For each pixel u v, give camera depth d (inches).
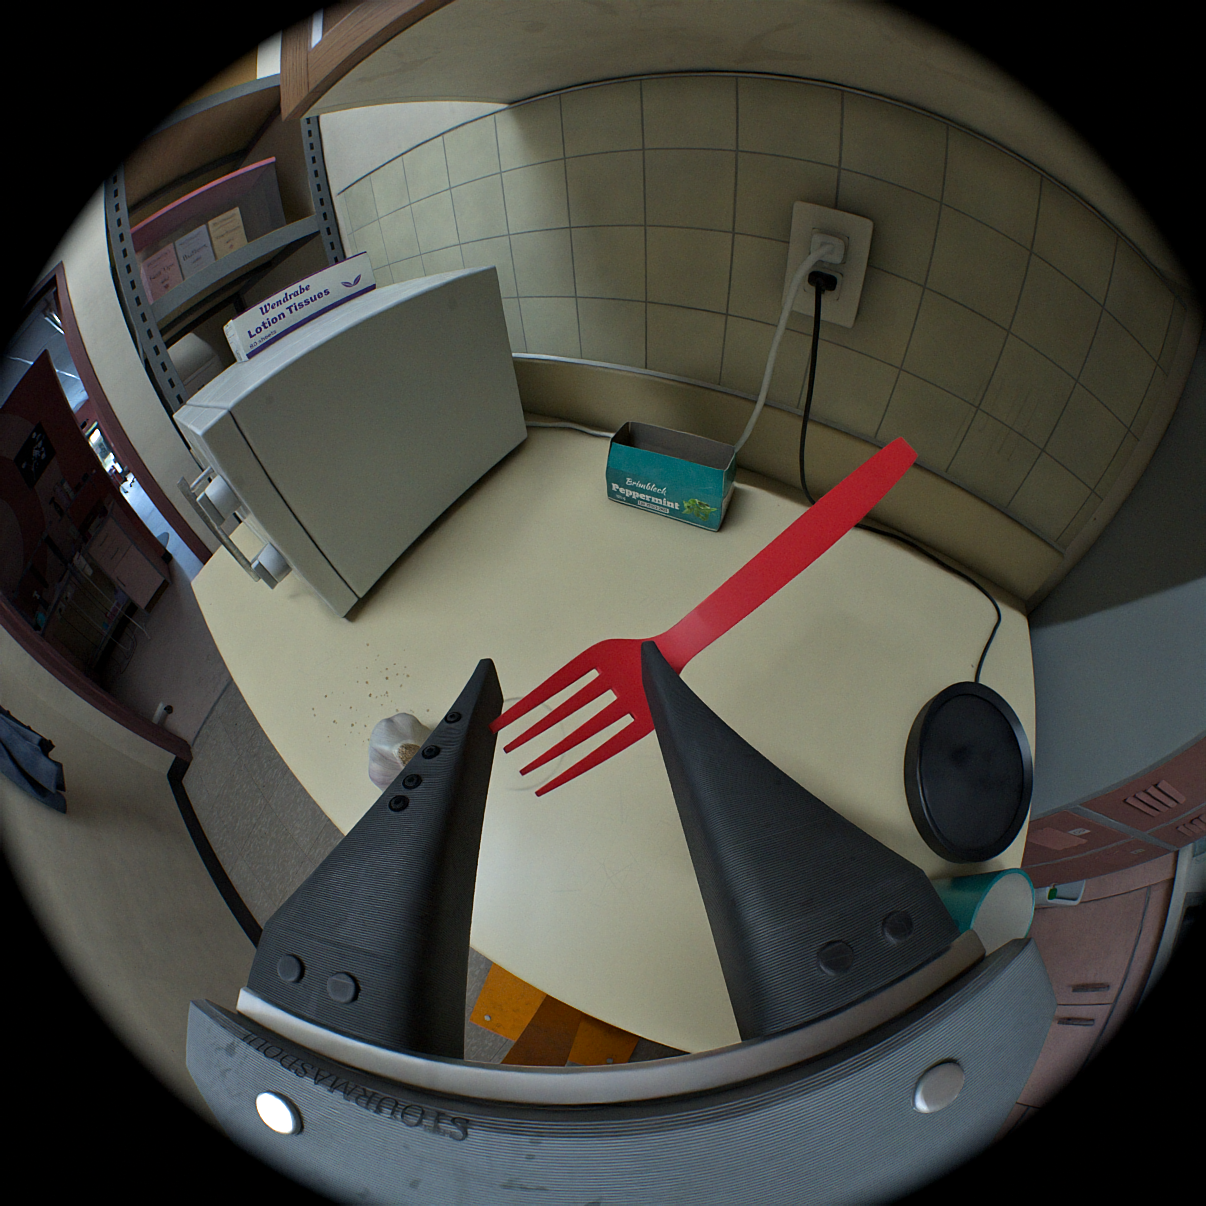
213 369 25.13
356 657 14.08
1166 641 3.67
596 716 3.78
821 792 10.69
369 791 11.04
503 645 14.25
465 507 18.75
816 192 7.70
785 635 14.02
